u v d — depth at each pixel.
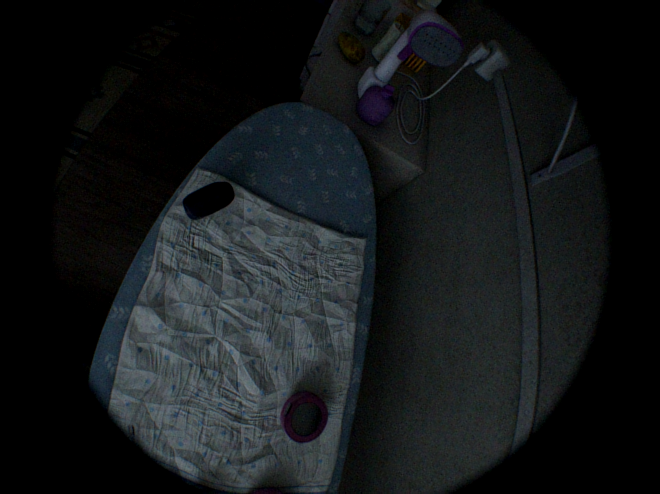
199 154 1.300
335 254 0.438
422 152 0.697
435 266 0.525
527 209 0.364
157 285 0.310
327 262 0.427
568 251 0.297
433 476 0.332
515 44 0.501
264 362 0.341
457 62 0.725
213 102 1.419
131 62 1.252
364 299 0.440
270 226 0.402
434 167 0.656
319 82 0.603
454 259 0.484
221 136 1.383
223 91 1.469
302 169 0.461
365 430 0.514
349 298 0.424
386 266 0.692
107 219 1.030
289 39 1.850
